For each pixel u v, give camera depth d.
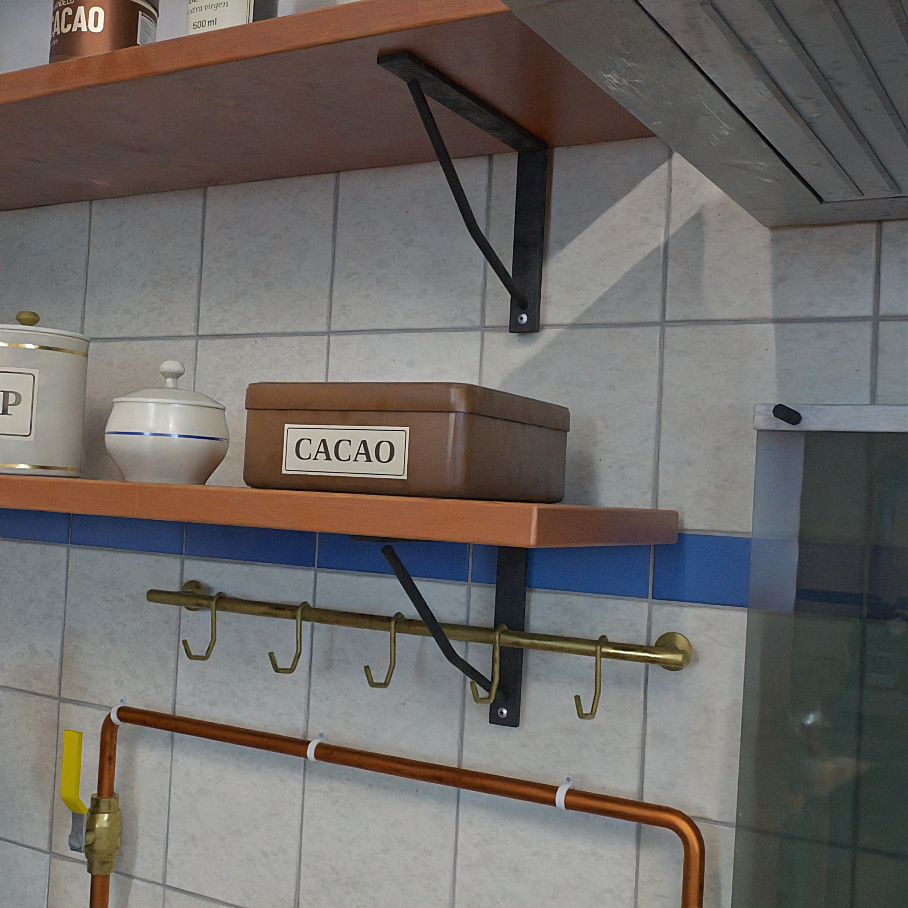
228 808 1.030
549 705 0.884
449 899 0.917
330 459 0.729
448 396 0.691
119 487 0.781
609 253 0.882
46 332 0.956
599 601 0.870
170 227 1.106
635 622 0.855
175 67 0.779
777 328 0.815
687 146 0.640
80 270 1.163
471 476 0.696
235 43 0.754
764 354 0.819
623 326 0.875
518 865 0.889
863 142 0.611
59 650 1.146
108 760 1.050
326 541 0.995
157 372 1.103
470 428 0.694
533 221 0.896
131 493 0.775
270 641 1.018
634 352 0.867
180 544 1.076
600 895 0.855
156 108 0.860
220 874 1.030
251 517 0.724
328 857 0.975
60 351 0.965
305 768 0.994
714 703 0.822
